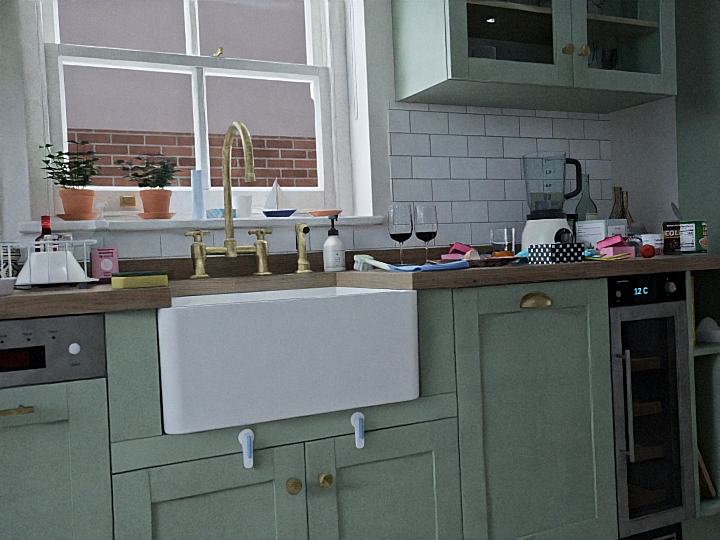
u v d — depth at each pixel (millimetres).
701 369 2231
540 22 2335
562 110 2628
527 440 1844
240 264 2107
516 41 2536
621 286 1976
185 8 2267
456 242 2275
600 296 1943
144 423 1420
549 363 1876
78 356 1367
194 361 1437
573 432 1911
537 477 1858
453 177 2441
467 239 2466
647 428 2204
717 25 2731
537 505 1857
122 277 1399
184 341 1427
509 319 1820
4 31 1854
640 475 2239
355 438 1615
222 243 2091
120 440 1400
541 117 2607
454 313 1738
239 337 1476
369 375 1609
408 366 1653
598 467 1938
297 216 2352
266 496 1538
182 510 1460
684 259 2051
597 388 1937
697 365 2243
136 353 1413
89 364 1376
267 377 1504
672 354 2093
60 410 1354
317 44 2448
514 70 2153
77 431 1367
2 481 1319
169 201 2071
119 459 1400
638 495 2088
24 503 1335
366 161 2335
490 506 1793
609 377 1956
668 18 2432
